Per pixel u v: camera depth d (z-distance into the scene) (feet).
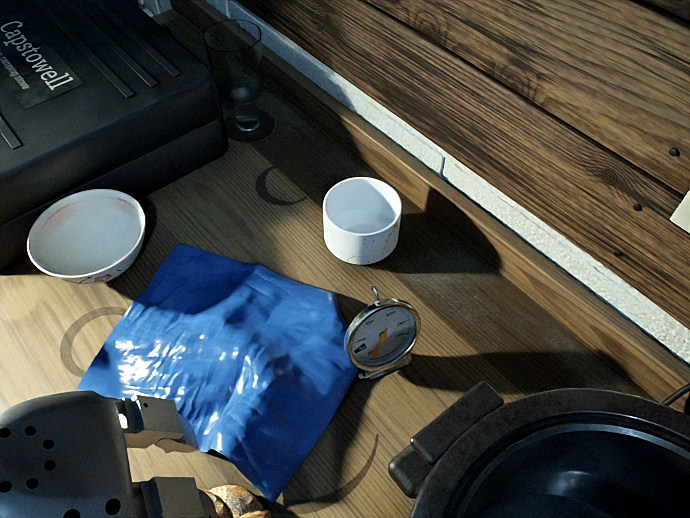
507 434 1.199
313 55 2.431
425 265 2.106
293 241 2.171
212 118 2.269
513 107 1.712
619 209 1.604
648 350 1.714
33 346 1.895
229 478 1.642
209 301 1.970
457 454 1.170
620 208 1.599
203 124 2.258
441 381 1.828
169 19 3.105
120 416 1.226
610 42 1.364
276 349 1.820
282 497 1.611
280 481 1.607
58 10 2.437
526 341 1.917
